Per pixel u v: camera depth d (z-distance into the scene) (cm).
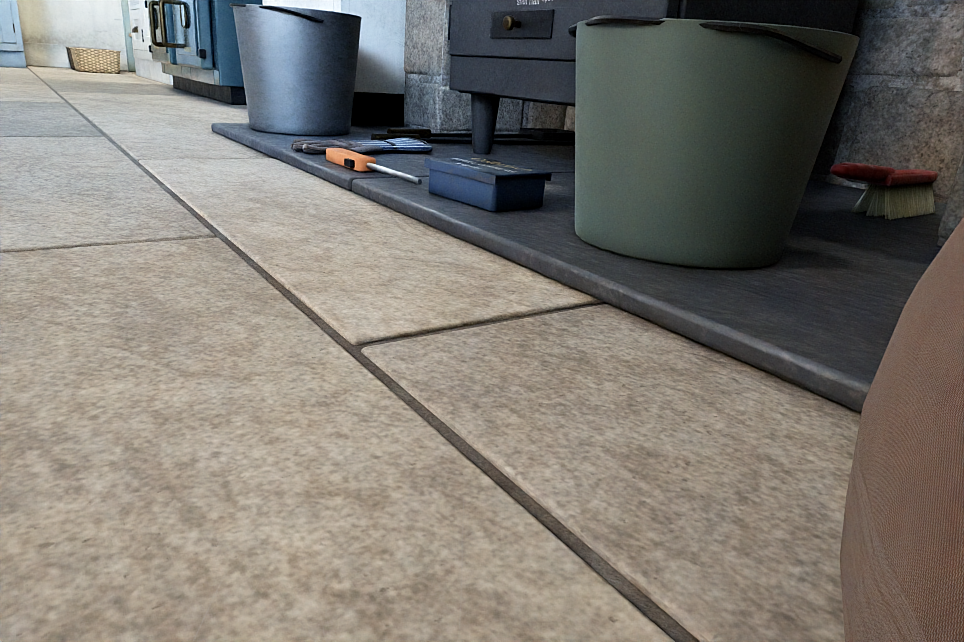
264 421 33.7
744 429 36.4
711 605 23.9
